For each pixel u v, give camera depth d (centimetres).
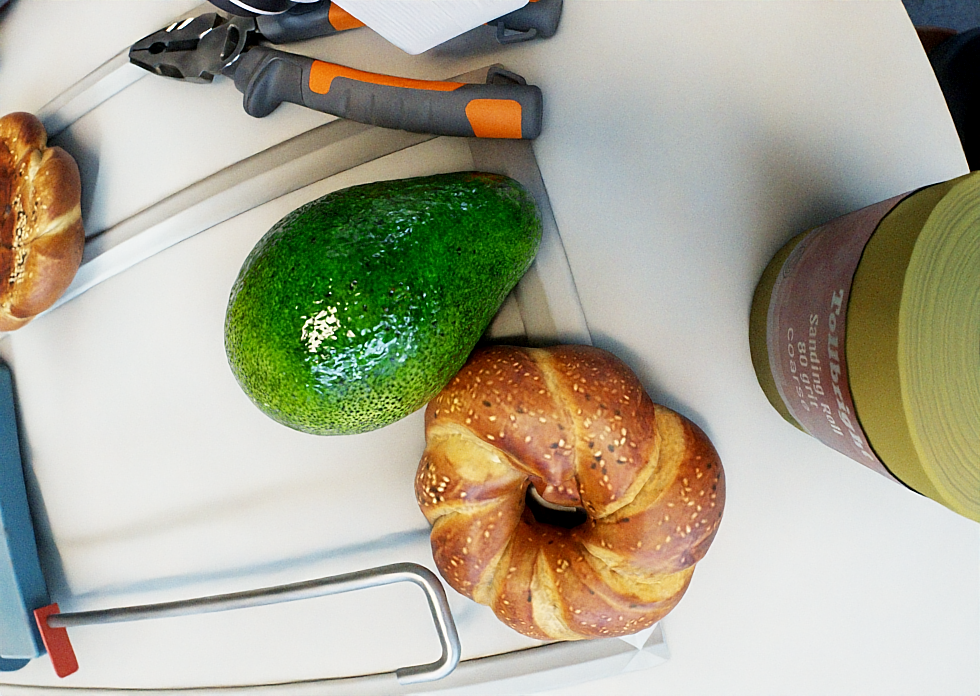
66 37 24.6
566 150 22.2
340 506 24.7
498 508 21.0
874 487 21.8
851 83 20.3
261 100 21.6
